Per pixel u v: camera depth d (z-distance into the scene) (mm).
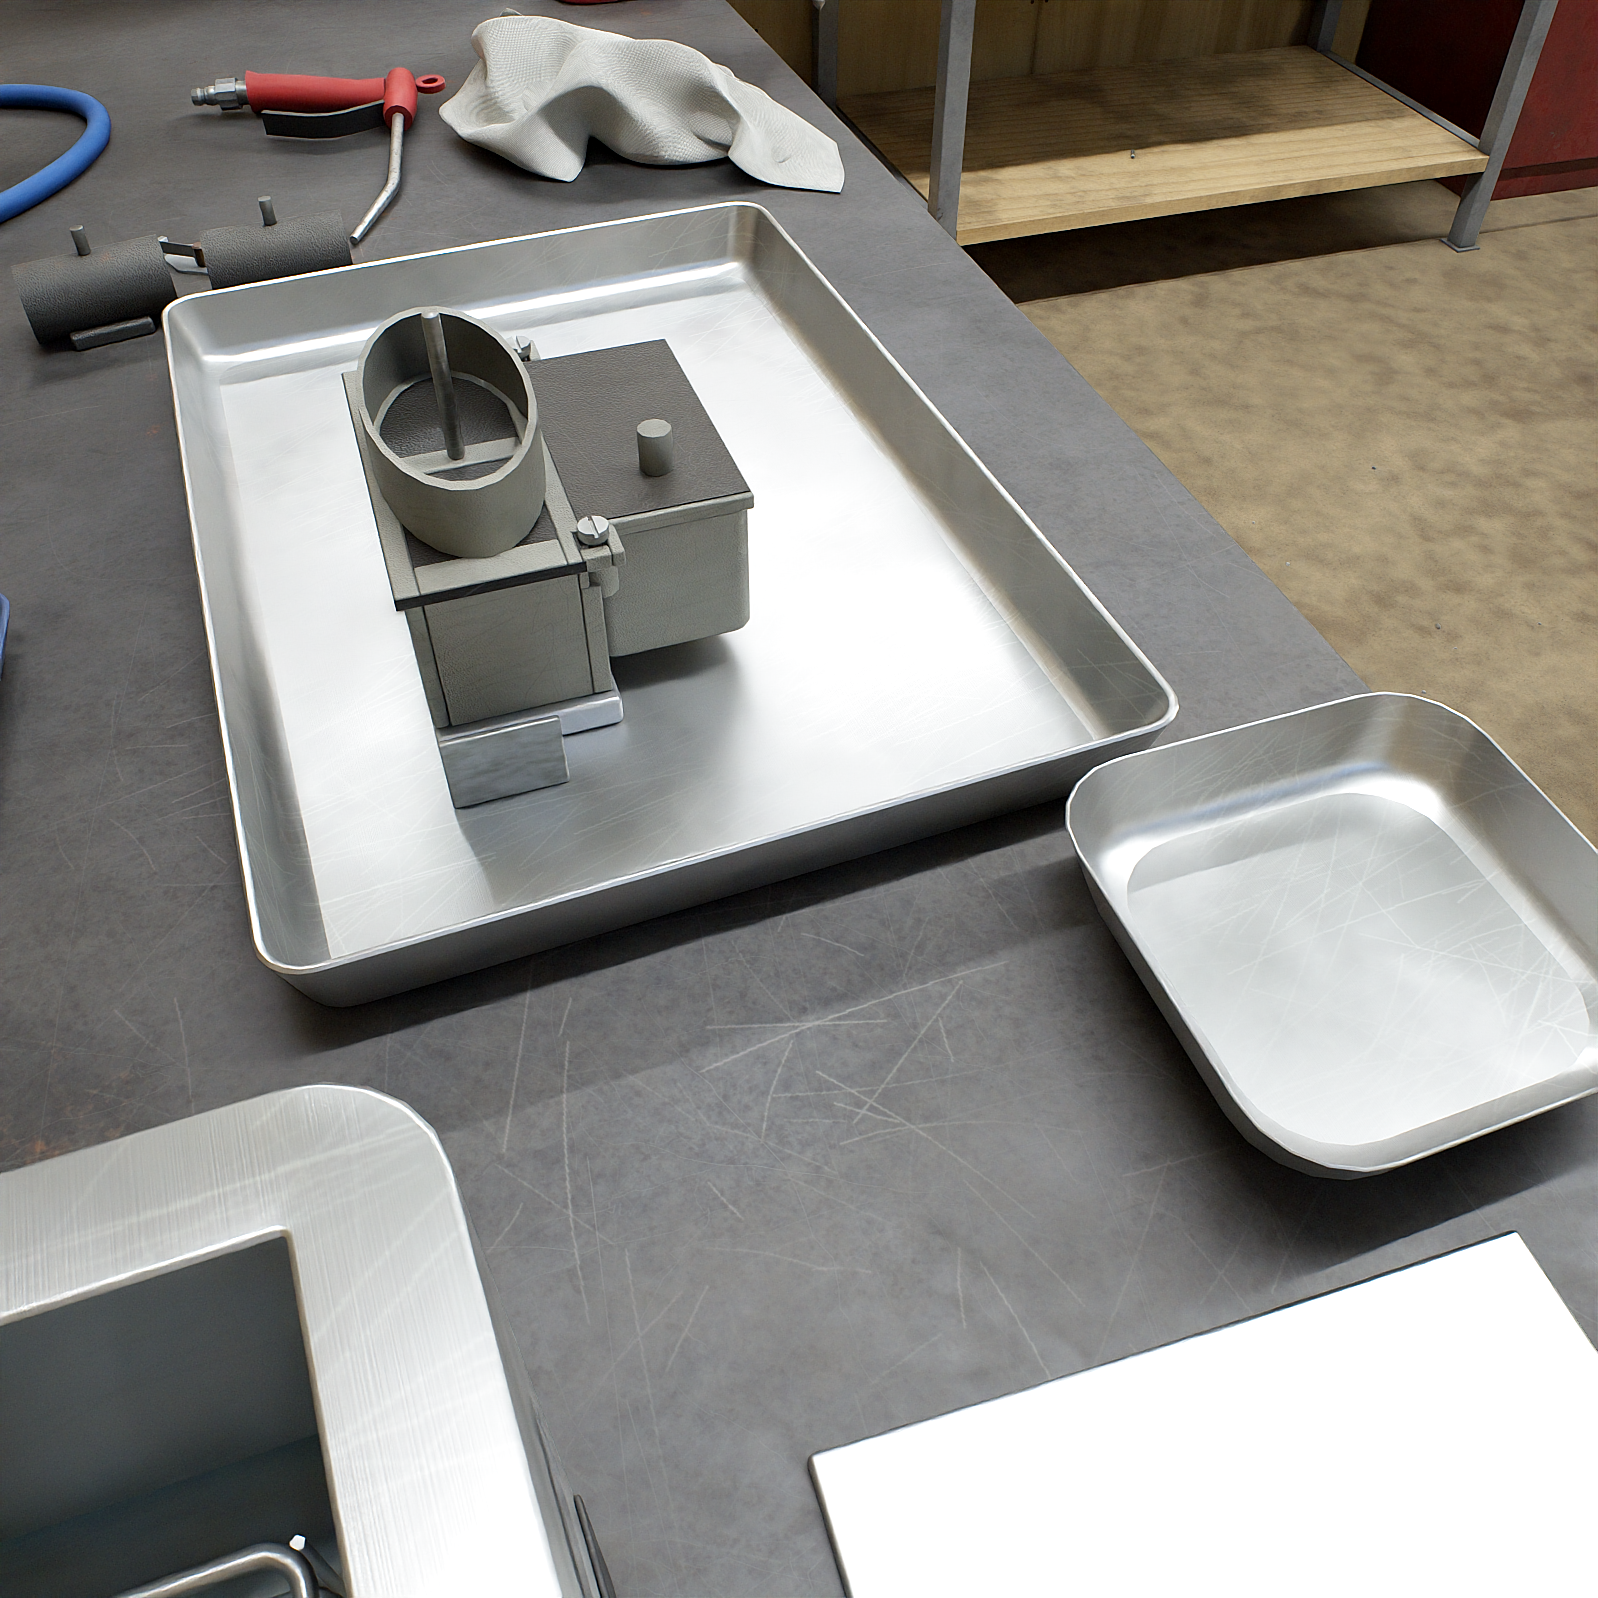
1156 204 2446
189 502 539
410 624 447
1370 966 418
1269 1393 341
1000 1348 353
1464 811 456
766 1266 368
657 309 707
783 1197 381
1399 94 2819
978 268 749
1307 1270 367
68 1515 191
